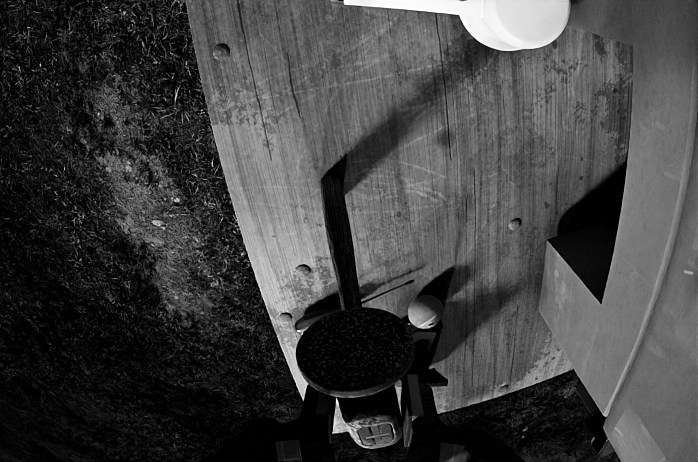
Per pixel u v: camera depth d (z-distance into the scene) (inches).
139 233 41.35
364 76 15.97
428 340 20.28
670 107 9.35
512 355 22.17
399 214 17.95
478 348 21.45
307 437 5.63
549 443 65.29
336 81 15.90
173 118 38.08
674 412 8.12
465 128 17.12
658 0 8.96
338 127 16.45
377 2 12.85
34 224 39.27
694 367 7.71
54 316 43.75
